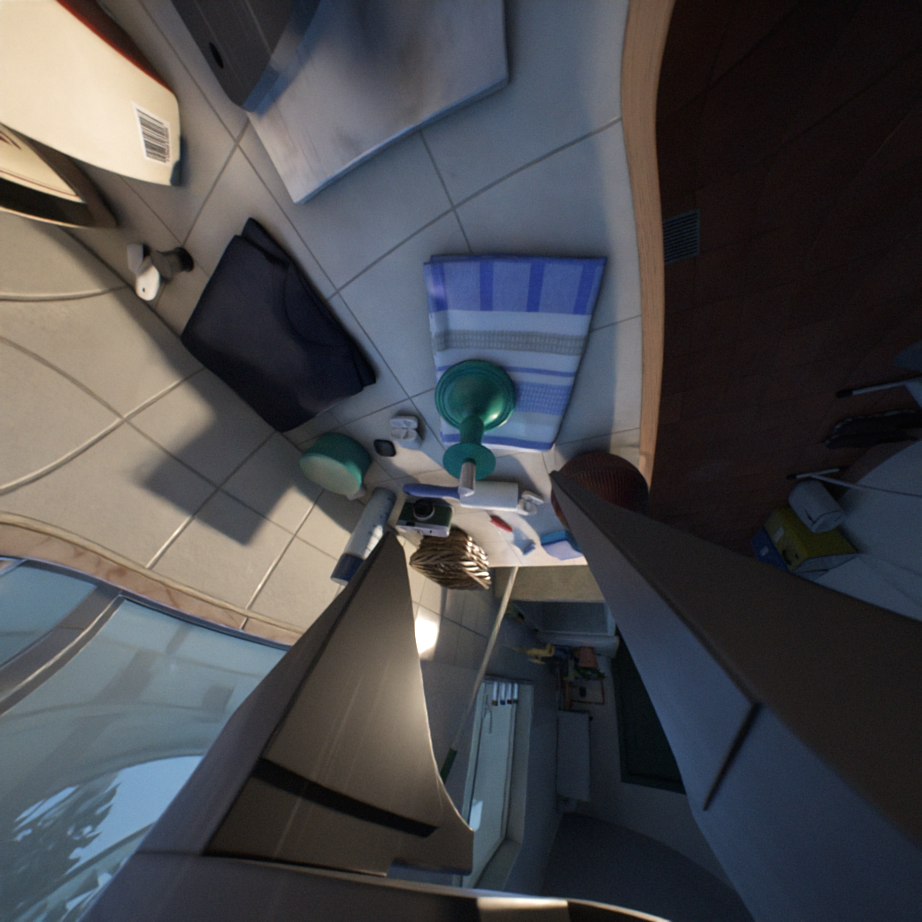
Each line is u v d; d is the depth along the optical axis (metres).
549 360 0.255
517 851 0.954
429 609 0.752
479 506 0.423
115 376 0.247
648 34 0.102
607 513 0.053
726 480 1.405
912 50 0.429
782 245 0.600
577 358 0.246
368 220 0.196
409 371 0.308
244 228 0.198
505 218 0.182
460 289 0.214
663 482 1.527
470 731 0.819
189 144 0.158
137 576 0.233
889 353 0.722
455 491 0.436
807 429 1.024
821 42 0.421
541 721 1.629
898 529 0.957
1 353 0.181
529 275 0.197
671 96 0.463
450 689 0.771
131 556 0.241
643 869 1.347
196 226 0.205
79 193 0.178
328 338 0.282
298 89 0.125
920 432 0.852
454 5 0.100
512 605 1.257
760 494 1.426
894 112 0.457
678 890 1.290
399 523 0.504
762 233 0.596
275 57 0.114
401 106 0.128
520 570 1.239
